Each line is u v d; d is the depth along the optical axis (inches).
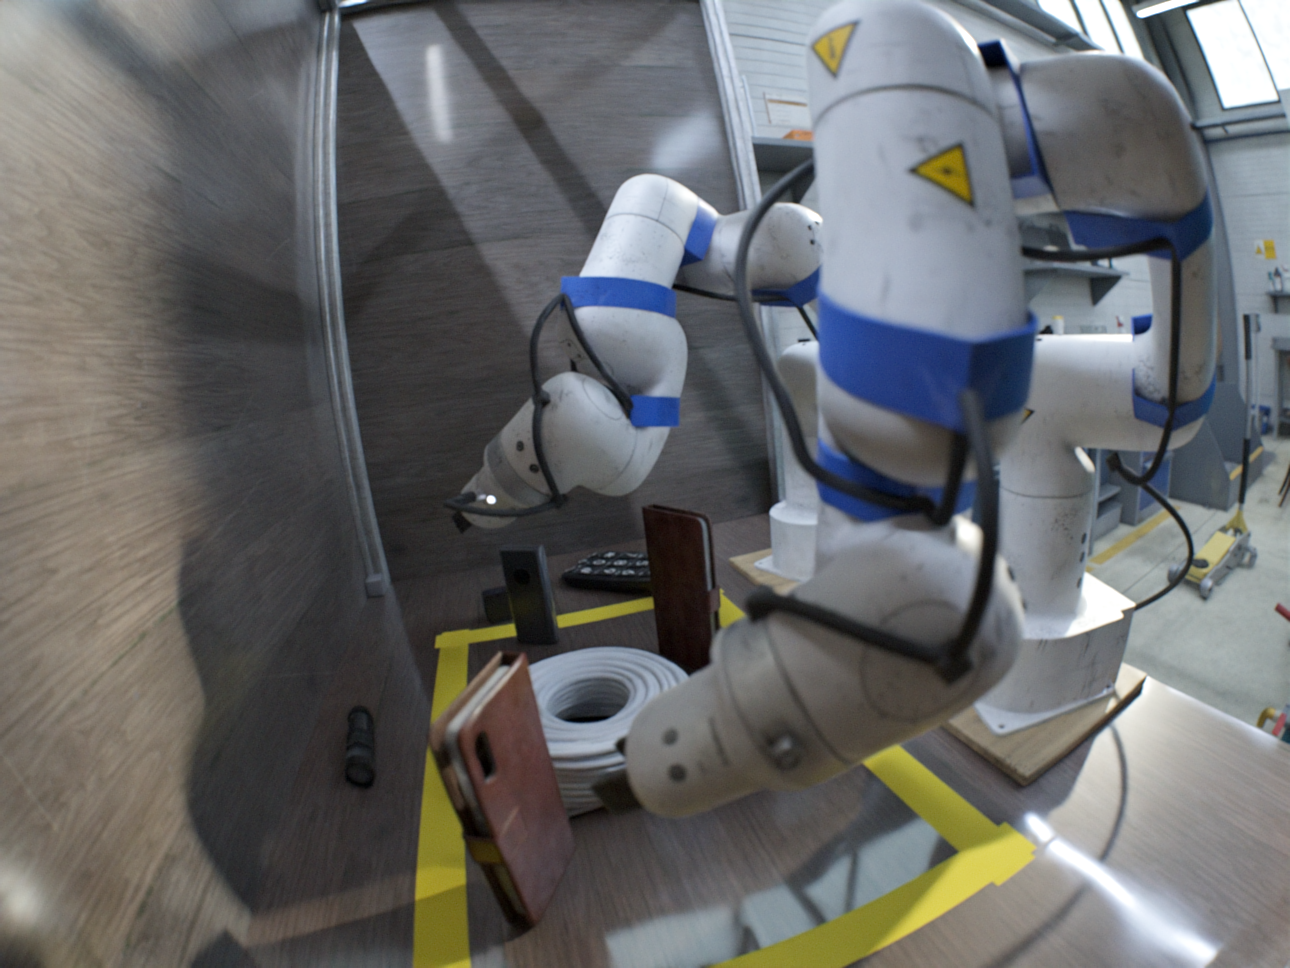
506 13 30.68
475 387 34.02
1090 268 86.29
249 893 9.18
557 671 18.17
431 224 31.99
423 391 33.29
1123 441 11.07
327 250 29.81
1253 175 95.62
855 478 9.25
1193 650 44.68
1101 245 8.05
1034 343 5.90
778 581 27.23
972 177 5.93
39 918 2.42
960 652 5.68
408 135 30.70
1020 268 6.30
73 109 6.40
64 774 5.02
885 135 6.27
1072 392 11.75
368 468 33.03
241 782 11.52
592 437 17.60
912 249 6.21
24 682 4.89
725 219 20.62
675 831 12.82
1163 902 4.98
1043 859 8.29
